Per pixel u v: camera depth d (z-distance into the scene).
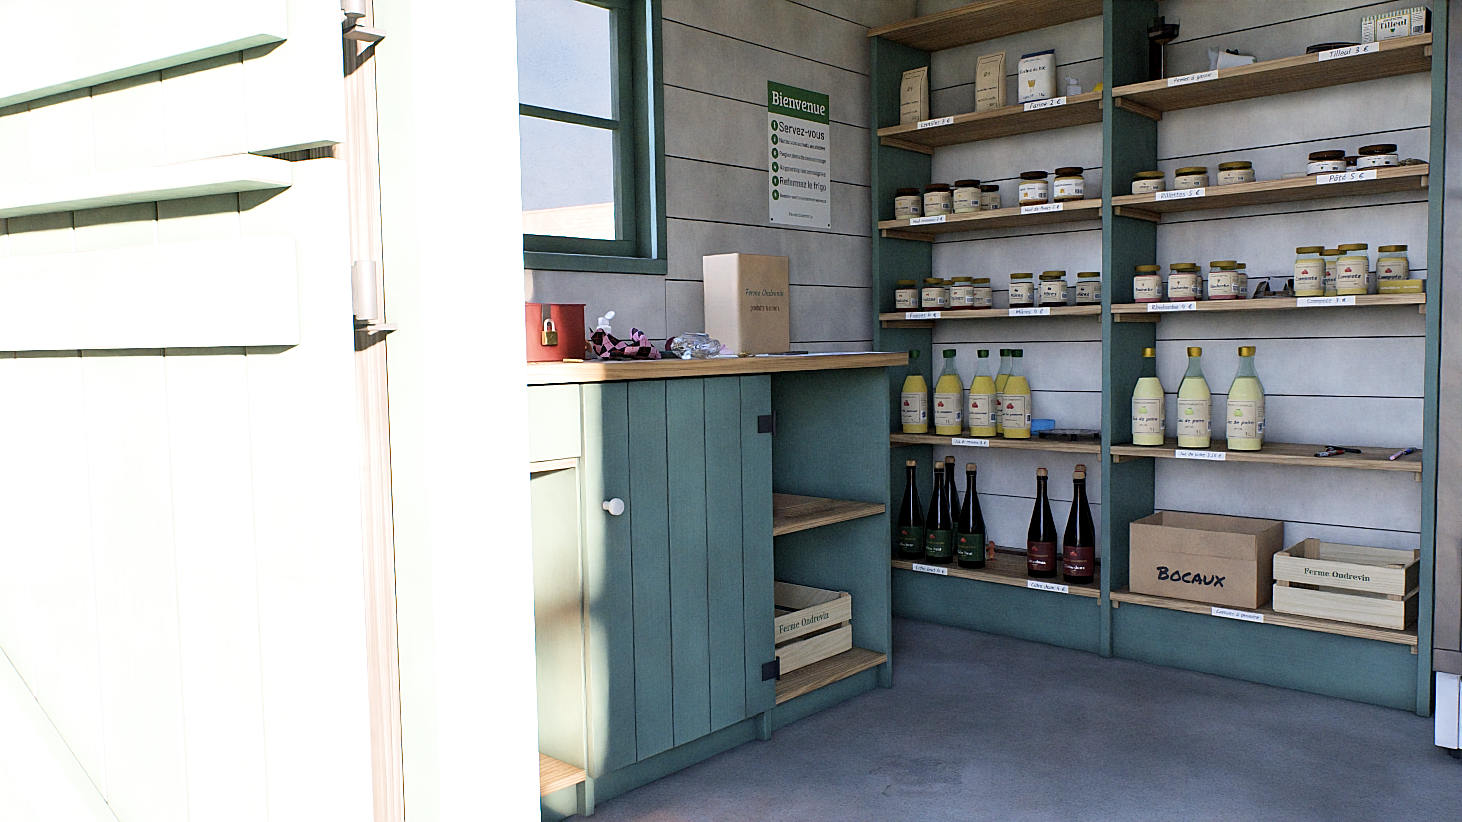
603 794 2.236
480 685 1.039
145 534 1.085
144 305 1.023
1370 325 2.954
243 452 1.016
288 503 0.994
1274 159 3.090
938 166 3.824
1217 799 2.197
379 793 1.104
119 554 1.106
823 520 2.702
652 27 2.913
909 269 3.759
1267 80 2.896
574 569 2.143
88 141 1.123
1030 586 3.319
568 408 2.074
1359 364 2.977
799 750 2.501
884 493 2.895
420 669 1.024
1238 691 2.855
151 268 1.015
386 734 1.087
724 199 3.157
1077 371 3.524
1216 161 3.196
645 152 2.957
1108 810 2.156
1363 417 2.979
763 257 2.890
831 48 3.498
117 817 1.136
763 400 2.486
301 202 0.961
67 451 1.133
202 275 0.985
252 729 1.036
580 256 2.759
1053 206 3.194
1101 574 3.169
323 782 0.998
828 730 2.625
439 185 0.989
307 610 0.992
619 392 2.167
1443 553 2.309
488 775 1.049
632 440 2.198
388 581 1.066
